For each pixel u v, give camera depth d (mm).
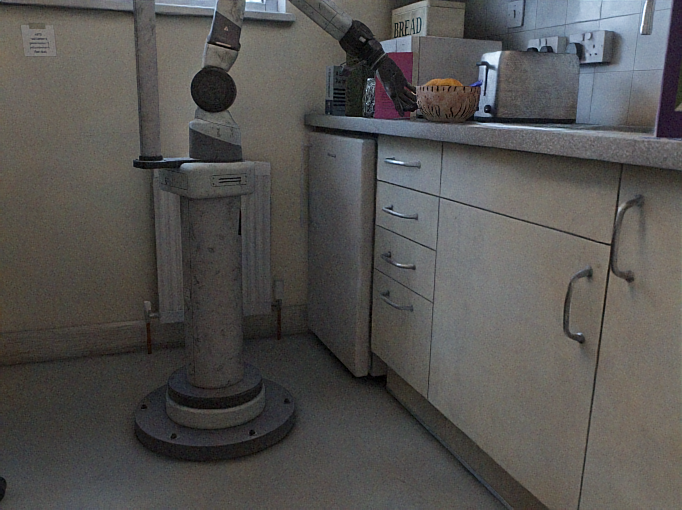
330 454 1772
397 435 1882
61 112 2201
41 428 1873
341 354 2290
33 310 2318
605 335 1120
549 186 1234
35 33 2117
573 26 1941
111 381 2199
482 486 1637
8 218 2218
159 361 2378
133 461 1714
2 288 2263
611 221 1089
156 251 2335
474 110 1652
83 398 2068
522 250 1327
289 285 2656
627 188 1051
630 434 1079
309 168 2496
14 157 2181
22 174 2202
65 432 1854
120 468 1679
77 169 2262
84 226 2314
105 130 2265
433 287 1698
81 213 2301
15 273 2267
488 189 1428
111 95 2246
